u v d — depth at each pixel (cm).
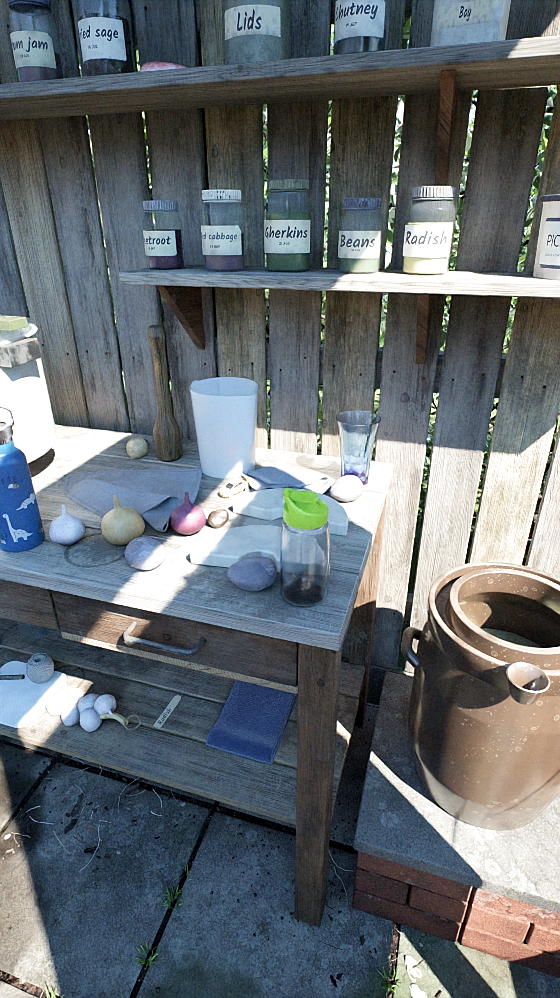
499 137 93.1
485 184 96.6
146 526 96.9
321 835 96.0
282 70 80.9
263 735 120.7
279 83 84.9
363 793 109.5
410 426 120.2
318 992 101.3
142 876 119.4
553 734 86.6
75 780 139.7
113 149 113.1
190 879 118.1
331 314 114.6
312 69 79.7
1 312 139.3
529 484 118.0
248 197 109.4
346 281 91.4
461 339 109.2
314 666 78.2
